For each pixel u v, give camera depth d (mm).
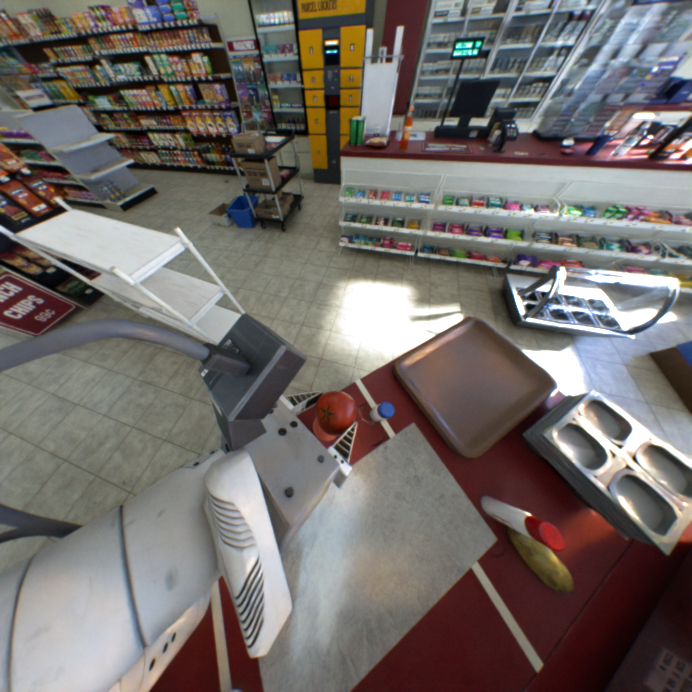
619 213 1311
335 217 2777
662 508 334
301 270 2156
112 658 70
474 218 1743
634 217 1319
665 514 330
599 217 1366
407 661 308
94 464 1204
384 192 1680
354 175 1719
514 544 361
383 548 377
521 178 1435
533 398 484
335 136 2852
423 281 1979
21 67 3318
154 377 1513
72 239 1029
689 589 305
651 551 362
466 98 1453
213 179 3800
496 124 1479
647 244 1488
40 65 3224
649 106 1976
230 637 328
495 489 420
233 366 70
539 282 1377
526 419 492
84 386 1495
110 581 75
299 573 364
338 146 2942
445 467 444
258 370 75
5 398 1468
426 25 2152
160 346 1672
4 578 71
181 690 303
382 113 1655
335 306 1842
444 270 2058
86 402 1425
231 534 80
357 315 1770
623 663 281
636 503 340
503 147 1461
